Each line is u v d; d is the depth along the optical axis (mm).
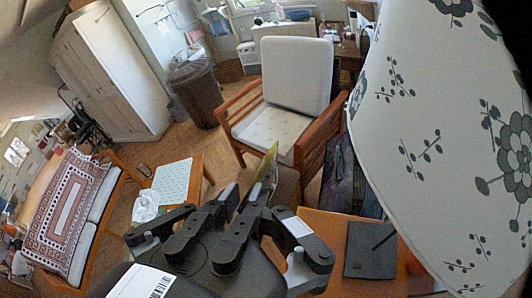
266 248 1180
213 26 2254
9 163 4169
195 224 109
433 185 53
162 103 2317
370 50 91
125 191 2038
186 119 2432
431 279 234
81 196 1453
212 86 1759
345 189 574
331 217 443
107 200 1472
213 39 2491
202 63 1578
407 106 60
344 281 346
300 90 994
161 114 2345
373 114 93
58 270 1097
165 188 1333
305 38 774
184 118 2404
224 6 1898
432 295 167
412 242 69
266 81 1151
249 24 2130
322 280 76
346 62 979
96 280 1465
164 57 1943
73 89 1962
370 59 90
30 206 3842
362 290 316
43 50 1299
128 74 1759
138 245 115
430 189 55
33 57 1199
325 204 657
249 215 111
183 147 2087
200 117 1964
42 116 3681
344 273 343
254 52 2248
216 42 2578
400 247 323
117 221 1809
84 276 1105
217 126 2092
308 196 1276
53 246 1119
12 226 2312
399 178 76
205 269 83
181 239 93
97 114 2357
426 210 59
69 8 819
